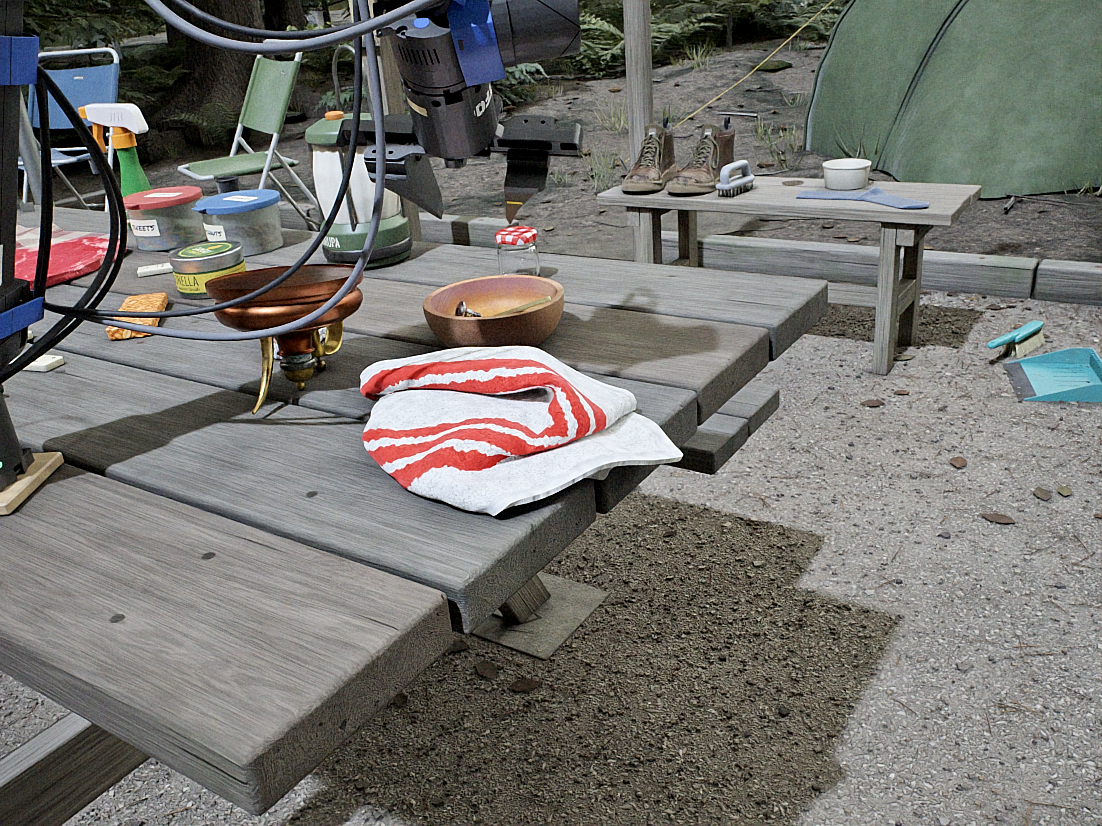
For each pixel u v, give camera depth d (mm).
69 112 632
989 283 3123
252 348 943
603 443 666
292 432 754
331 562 578
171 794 1441
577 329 917
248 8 7883
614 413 693
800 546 1905
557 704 1551
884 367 2612
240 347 948
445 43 577
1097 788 1314
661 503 2100
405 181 690
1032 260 3088
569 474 624
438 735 1509
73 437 780
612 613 1752
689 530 1992
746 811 1327
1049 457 2146
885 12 4794
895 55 4708
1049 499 1988
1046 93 4088
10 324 647
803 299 945
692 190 2736
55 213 1669
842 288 2731
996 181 4060
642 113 3115
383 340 933
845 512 2006
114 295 1159
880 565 1822
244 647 509
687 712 1511
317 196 1163
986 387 2503
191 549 605
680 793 1365
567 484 619
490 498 603
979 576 1769
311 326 773
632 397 721
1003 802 1306
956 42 4463
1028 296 3074
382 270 1164
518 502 601
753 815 1320
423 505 632
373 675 499
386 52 3637
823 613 1708
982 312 3000
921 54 4606
